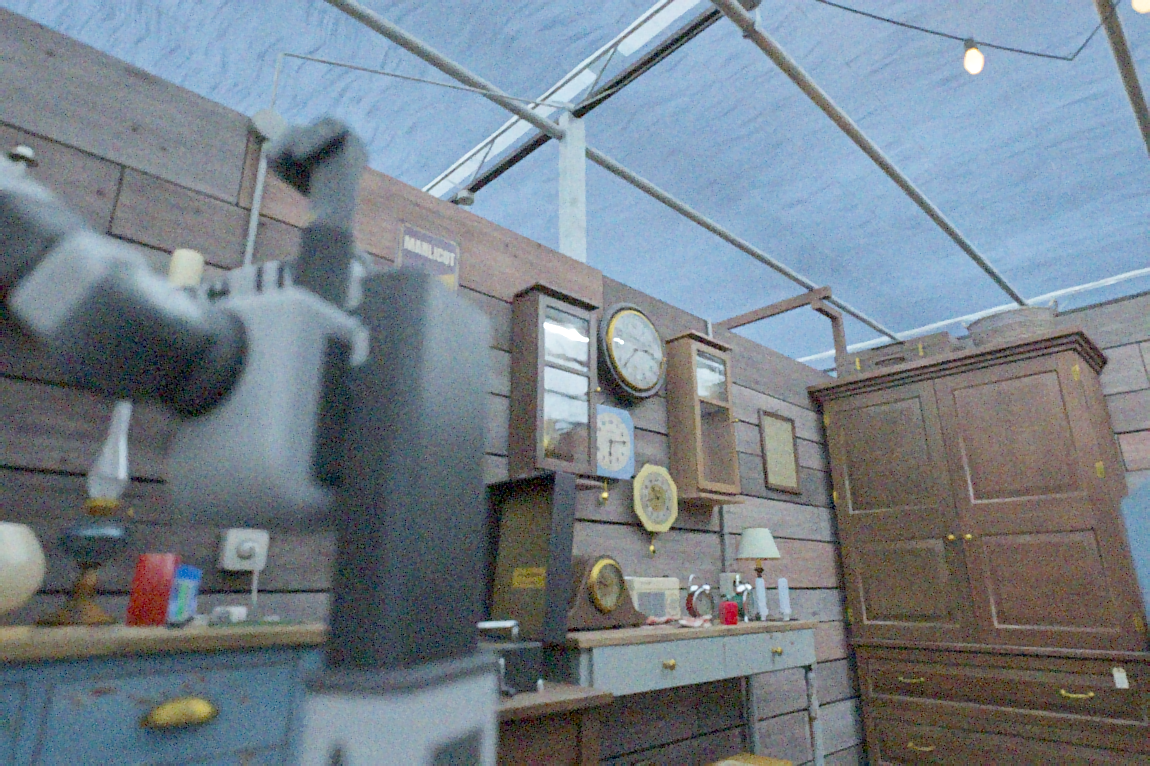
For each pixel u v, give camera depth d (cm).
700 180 341.5
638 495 232.5
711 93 281.4
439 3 237.2
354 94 281.5
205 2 236.6
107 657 88.7
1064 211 370.9
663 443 257.9
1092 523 258.6
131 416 137.0
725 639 204.2
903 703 293.7
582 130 270.9
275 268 108.0
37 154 135.7
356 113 292.2
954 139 311.1
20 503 121.7
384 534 59.5
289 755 101.1
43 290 56.1
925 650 293.5
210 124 162.2
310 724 55.2
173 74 270.0
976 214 374.1
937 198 358.1
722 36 252.5
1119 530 254.0
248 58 262.0
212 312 63.8
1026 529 273.8
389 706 54.0
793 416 337.2
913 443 313.2
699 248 409.2
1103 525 256.1
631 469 233.2
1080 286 463.7
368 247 185.3
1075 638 255.3
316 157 86.3
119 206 144.2
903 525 308.8
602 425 227.5
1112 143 313.8
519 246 227.0
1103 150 319.0
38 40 140.6
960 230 390.6
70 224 60.4
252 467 61.5
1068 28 248.5
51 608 121.4
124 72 151.1
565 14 242.1
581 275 246.3
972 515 289.1
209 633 95.9
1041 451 275.7
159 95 155.3
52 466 126.2
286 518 64.5
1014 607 271.4
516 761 130.9
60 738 83.6
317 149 85.4
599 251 412.5
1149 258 424.6
